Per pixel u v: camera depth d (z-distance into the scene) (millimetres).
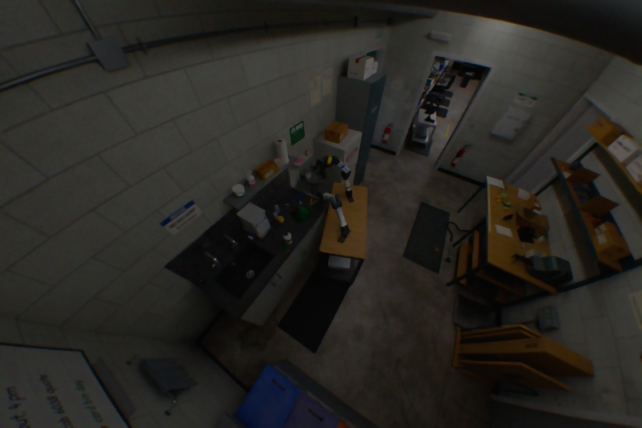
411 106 3550
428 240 2962
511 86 2571
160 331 1454
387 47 3070
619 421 782
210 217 1456
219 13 893
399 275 2582
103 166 776
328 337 2089
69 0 477
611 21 185
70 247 773
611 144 1337
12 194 553
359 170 3236
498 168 3463
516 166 3264
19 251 618
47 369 595
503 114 2811
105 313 1020
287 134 1849
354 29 2026
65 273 786
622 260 1142
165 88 856
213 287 1531
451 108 6841
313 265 2637
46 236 683
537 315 1710
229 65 1073
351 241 1843
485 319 2162
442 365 1934
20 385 477
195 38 845
